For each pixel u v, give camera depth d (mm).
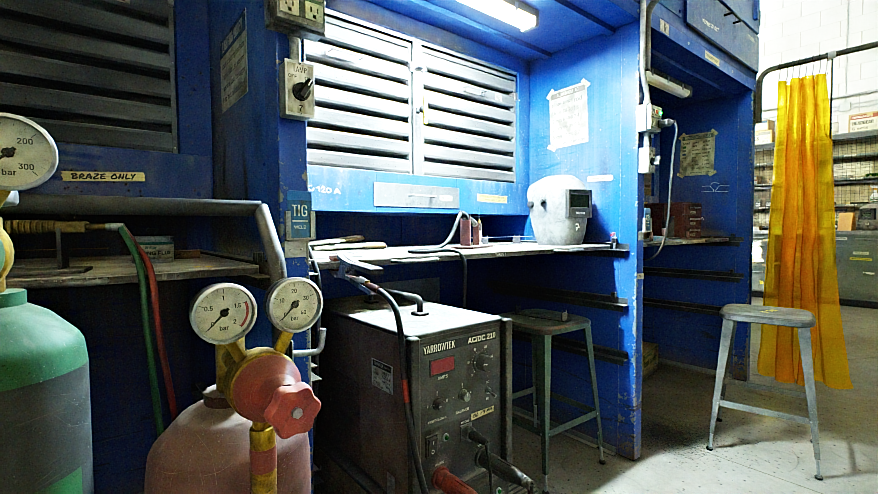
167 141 1210
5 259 292
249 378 365
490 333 983
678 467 1764
